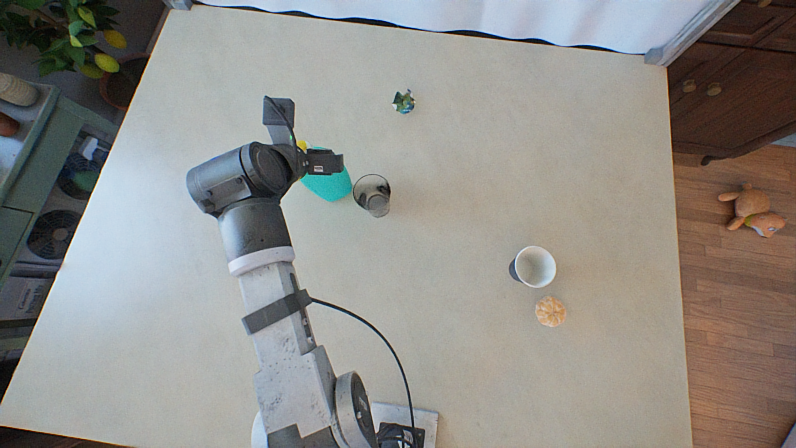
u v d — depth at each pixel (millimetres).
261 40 828
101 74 1167
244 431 600
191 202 716
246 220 276
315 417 255
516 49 817
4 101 951
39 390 620
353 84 793
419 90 788
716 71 970
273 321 269
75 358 634
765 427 1269
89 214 710
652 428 599
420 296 661
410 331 644
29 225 972
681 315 650
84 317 654
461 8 771
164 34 834
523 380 620
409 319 650
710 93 1021
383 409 597
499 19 783
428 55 814
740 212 1447
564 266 676
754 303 1389
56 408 612
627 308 654
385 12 816
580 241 689
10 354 1175
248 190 283
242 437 598
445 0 746
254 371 626
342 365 628
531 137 754
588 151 744
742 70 963
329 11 826
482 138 753
